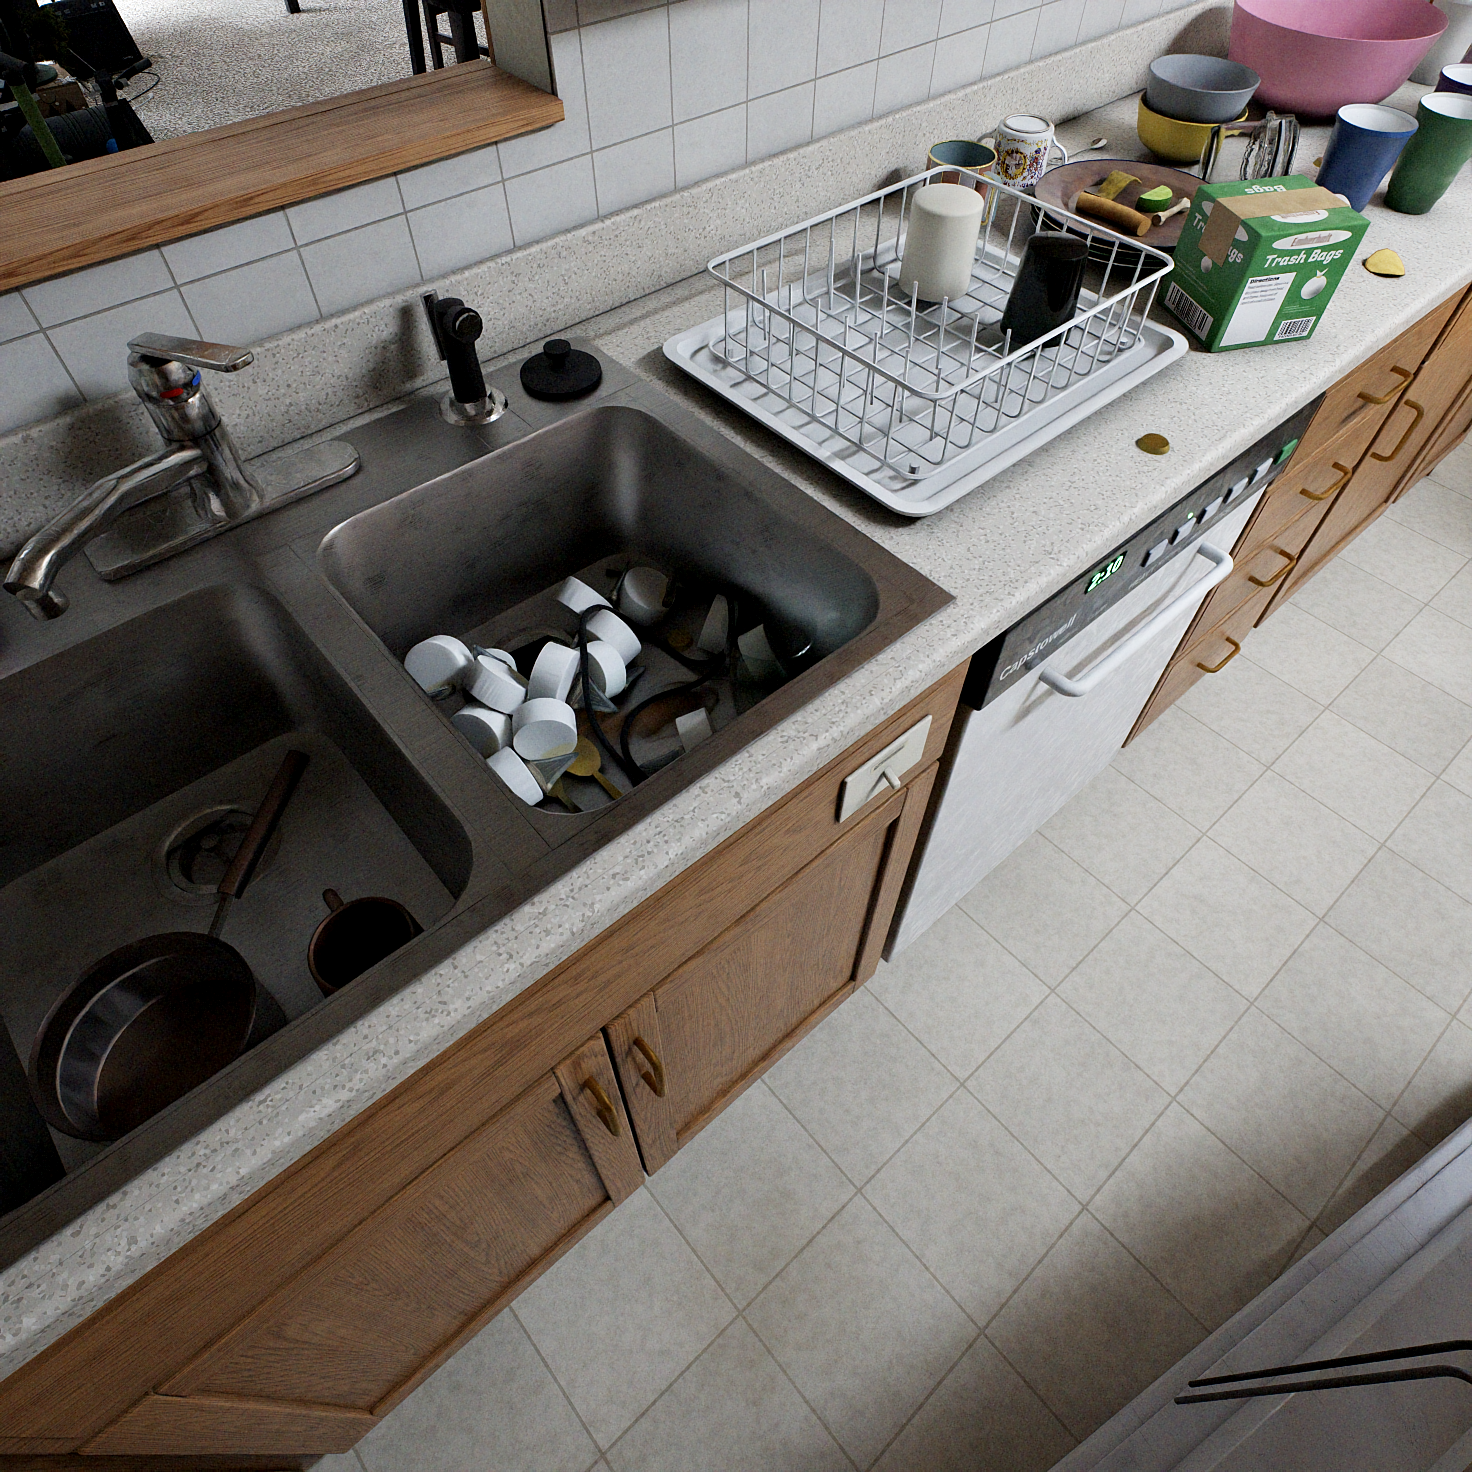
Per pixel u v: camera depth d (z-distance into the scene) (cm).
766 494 88.6
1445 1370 51.7
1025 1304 127.1
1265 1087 145.1
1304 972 156.7
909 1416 119.4
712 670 96.9
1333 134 118.5
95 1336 55.0
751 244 97.0
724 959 93.3
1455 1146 127.0
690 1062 107.4
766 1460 116.6
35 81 307.4
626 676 98.5
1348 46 132.1
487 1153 82.0
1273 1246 131.6
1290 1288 116.6
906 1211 133.9
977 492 89.6
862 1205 134.3
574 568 108.3
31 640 76.3
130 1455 73.3
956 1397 120.7
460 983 59.1
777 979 110.8
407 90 91.7
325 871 84.9
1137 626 120.1
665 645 101.4
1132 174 124.4
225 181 78.8
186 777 89.6
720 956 89.5
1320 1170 137.8
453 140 86.1
